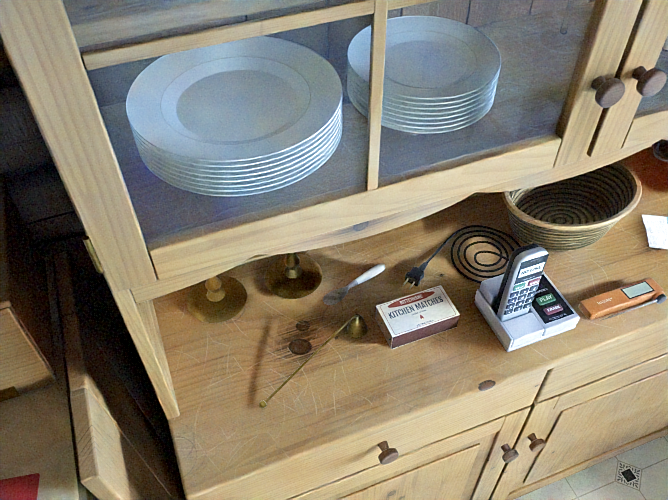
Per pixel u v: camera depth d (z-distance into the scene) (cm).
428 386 98.8
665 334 117.3
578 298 110.1
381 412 95.9
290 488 103.5
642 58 74.2
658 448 180.2
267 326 106.5
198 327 106.4
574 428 138.1
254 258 115.7
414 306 104.6
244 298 109.6
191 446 92.4
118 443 94.2
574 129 78.9
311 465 100.1
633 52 72.9
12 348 83.2
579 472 175.7
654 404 148.0
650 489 172.4
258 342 104.3
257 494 100.3
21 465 83.9
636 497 171.0
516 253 93.5
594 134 82.2
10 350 83.3
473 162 76.5
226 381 99.5
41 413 88.9
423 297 105.9
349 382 99.3
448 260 116.0
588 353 104.4
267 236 72.1
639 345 116.4
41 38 47.7
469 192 83.4
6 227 85.8
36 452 85.1
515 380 101.1
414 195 76.5
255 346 103.8
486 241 118.6
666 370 134.0
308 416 95.5
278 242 73.4
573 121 77.7
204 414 95.8
